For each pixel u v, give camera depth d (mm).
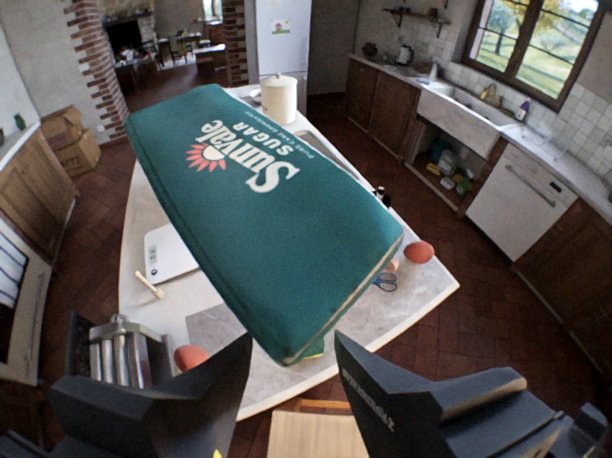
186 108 65
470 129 1535
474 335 1202
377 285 512
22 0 740
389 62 2374
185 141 54
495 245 1709
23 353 540
